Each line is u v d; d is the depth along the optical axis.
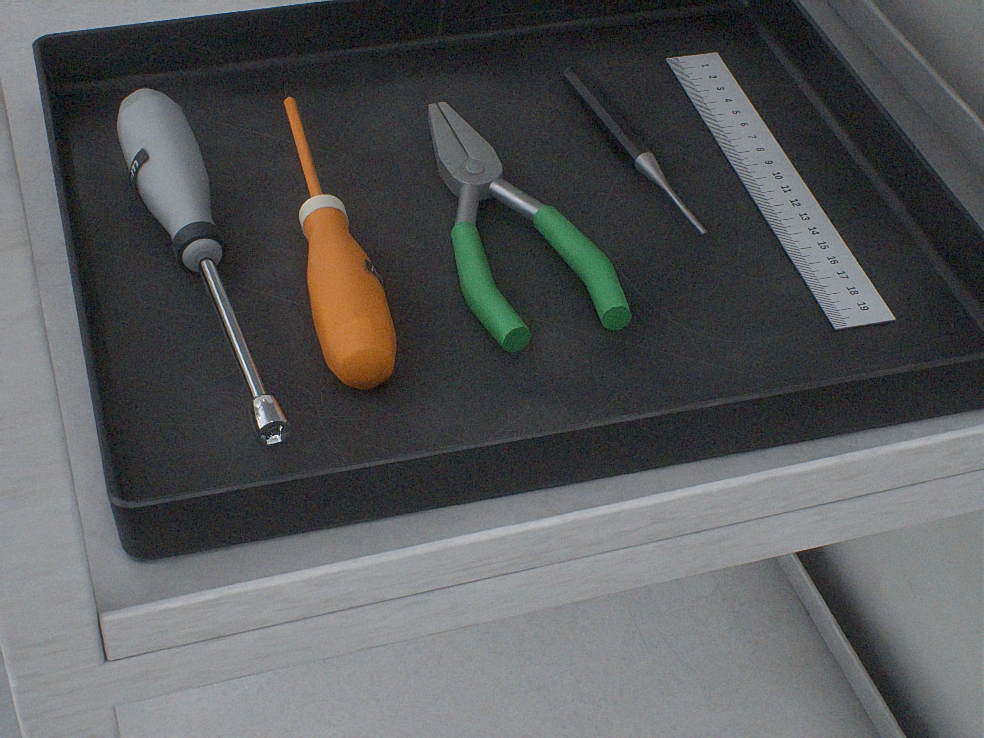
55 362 0.675
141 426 0.646
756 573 1.078
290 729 0.985
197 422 0.648
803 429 0.643
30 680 0.562
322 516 0.606
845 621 1.077
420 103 0.808
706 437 0.631
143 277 0.710
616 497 0.628
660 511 0.602
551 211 0.729
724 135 0.790
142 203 0.747
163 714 0.991
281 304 0.699
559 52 0.844
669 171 0.772
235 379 0.666
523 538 0.590
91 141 0.781
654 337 0.689
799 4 0.827
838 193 0.762
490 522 0.617
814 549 1.102
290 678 1.012
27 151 0.779
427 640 1.034
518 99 0.812
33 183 0.762
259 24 0.817
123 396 0.657
